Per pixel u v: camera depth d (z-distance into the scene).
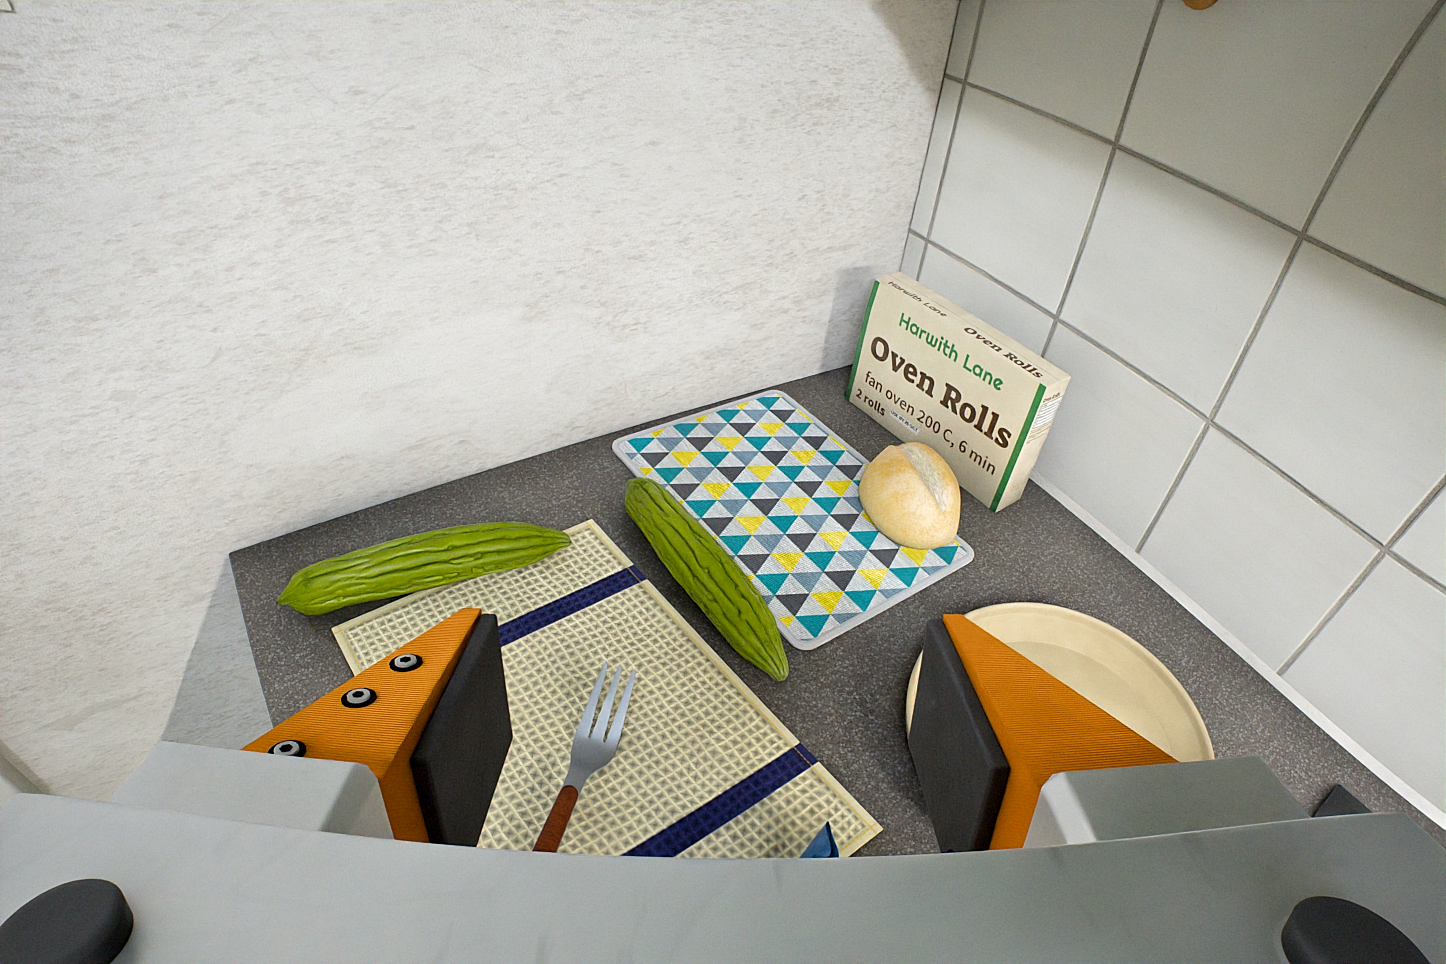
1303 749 0.478
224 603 0.550
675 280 0.608
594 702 0.452
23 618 0.456
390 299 0.488
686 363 0.669
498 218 0.496
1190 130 0.460
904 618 0.545
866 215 0.674
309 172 0.408
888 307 0.657
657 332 0.631
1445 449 0.388
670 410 0.694
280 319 0.452
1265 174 0.428
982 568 0.588
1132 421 0.579
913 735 0.102
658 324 0.627
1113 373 0.580
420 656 0.086
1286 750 0.477
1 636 0.453
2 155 0.315
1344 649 0.471
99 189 0.347
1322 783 0.457
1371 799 0.449
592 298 0.577
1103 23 0.481
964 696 0.082
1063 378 0.568
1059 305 0.603
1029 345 0.642
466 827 0.083
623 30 0.456
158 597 0.512
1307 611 0.489
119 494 0.452
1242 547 0.524
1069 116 0.533
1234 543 0.529
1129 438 0.586
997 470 0.621
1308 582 0.484
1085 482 0.635
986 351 0.590
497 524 0.520
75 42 0.306
